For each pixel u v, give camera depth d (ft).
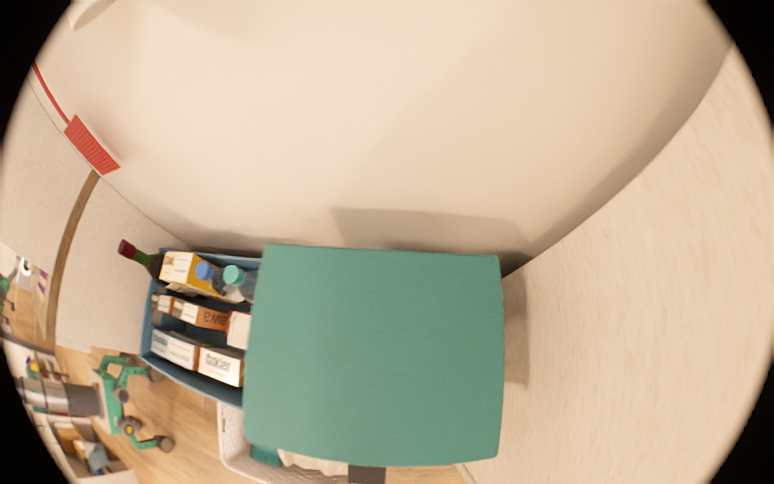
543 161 0.704
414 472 2.143
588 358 0.603
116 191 0.837
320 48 0.415
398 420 0.598
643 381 0.316
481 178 0.842
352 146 0.736
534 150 0.666
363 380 0.653
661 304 0.331
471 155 0.737
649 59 0.200
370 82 0.514
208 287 1.255
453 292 0.775
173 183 0.869
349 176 0.884
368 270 0.804
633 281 0.461
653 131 0.398
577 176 0.733
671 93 0.231
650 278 0.389
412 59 0.446
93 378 1.035
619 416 0.349
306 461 1.849
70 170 0.374
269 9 0.292
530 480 0.603
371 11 0.331
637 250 0.453
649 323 0.363
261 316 0.724
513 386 1.102
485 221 1.138
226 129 0.623
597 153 0.597
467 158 0.753
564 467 0.460
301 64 0.451
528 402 0.910
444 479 2.070
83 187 0.519
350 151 0.758
